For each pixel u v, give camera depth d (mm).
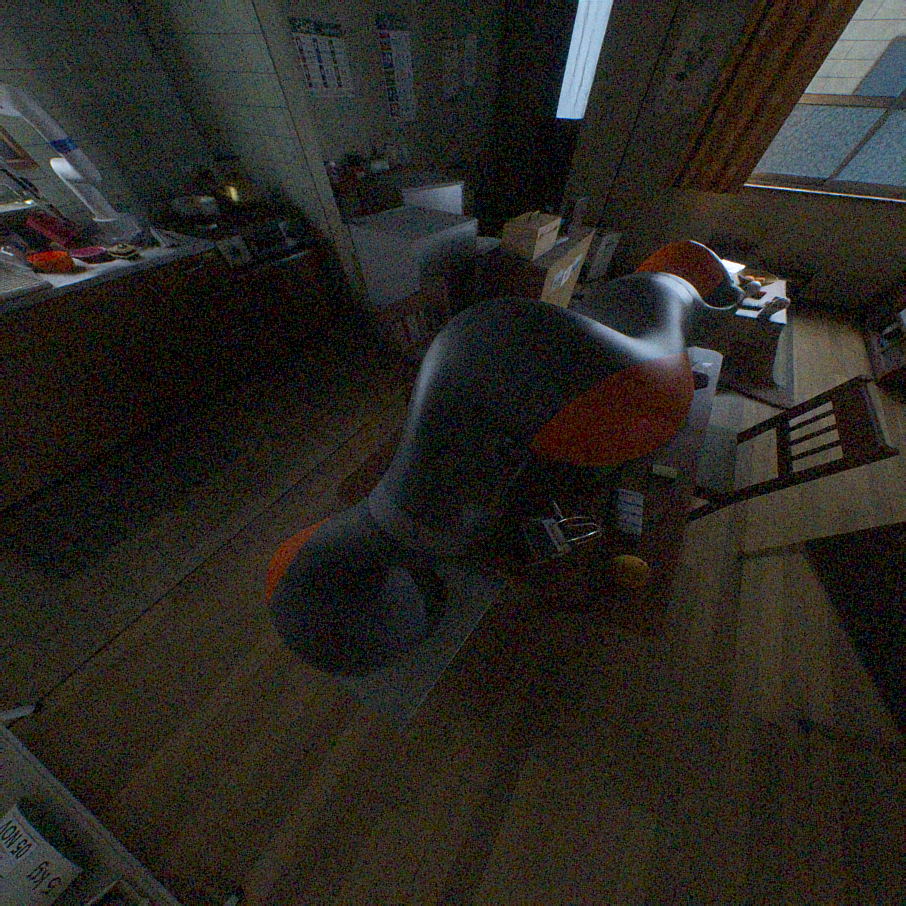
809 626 1144
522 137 3420
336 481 1510
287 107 1317
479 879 780
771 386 1954
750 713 988
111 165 1401
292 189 1629
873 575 848
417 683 630
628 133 2295
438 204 2017
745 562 1289
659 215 2593
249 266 1659
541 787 881
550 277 1579
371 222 1458
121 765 897
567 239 1697
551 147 3440
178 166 1573
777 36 1725
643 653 1085
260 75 1261
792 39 1688
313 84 1864
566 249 1619
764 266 2500
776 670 1059
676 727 965
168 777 883
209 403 1837
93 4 1179
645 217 2641
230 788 871
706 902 763
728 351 2014
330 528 344
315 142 1463
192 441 1644
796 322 2515
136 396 1492
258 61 1224
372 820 838
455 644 673
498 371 224
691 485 740
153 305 1375
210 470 1528
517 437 260
